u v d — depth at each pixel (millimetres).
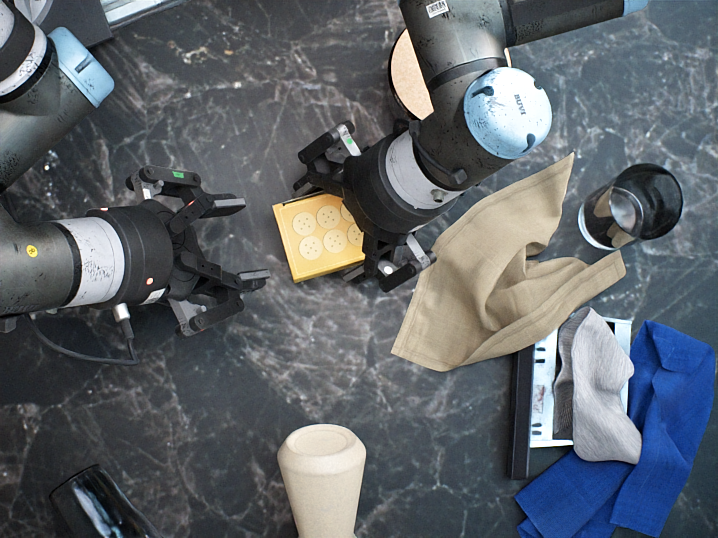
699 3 1333
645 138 1320
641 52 1328
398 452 1291
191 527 1284
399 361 1299
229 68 1325
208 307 1303
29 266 986
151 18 1329
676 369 1279
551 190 1307
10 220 1007
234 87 1323
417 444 1292
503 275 1281
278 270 1307
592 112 1322
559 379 1254
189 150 1317
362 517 1285
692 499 1287
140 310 1303
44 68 1007
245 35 1328
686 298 1305
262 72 1325
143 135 1318
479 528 1284
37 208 1312
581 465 1276
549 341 1264
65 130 1043
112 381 1296
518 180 1315
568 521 1265
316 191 1314
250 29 1328
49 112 1023
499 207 1309
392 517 1285
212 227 1310
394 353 1297
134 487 1287
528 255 1298
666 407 1275
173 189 1174
